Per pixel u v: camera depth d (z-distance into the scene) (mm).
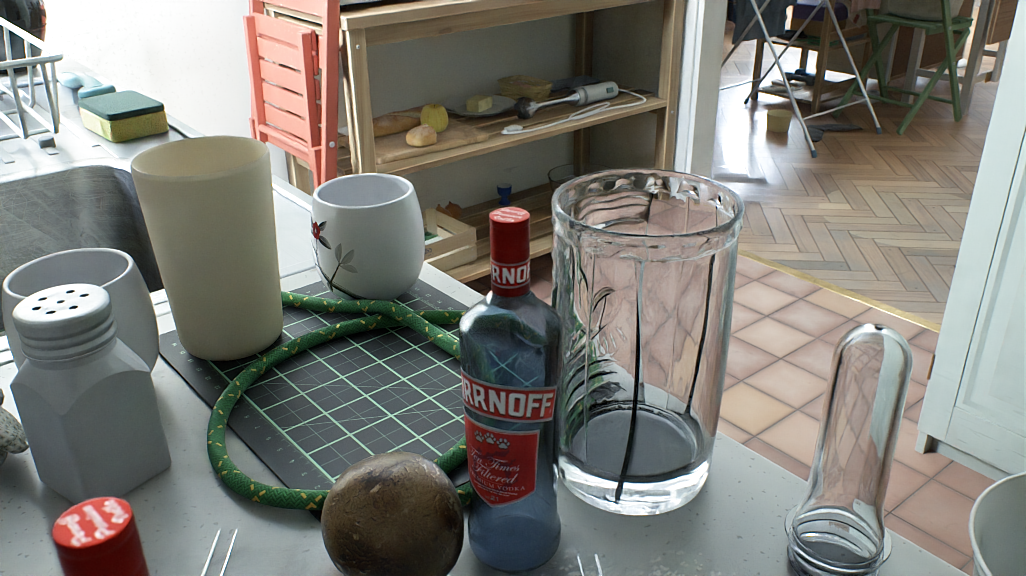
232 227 474
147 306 474
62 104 1095
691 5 2582
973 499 1729
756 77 4402
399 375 500
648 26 2757
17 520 400
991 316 1638
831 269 2673
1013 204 1543
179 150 512
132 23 2071
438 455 434
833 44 4136
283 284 615
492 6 2136
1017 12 1448
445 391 485
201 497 412
